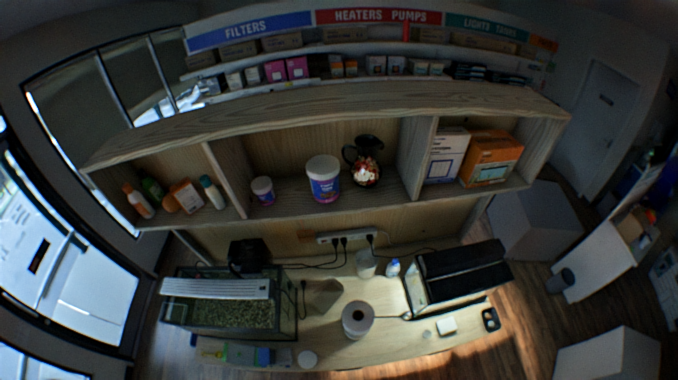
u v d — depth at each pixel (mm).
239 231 921
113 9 1102
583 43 1432
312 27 1482
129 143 421
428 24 1433
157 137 409
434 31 1328
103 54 1198
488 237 1971
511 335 1234
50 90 712
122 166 548
